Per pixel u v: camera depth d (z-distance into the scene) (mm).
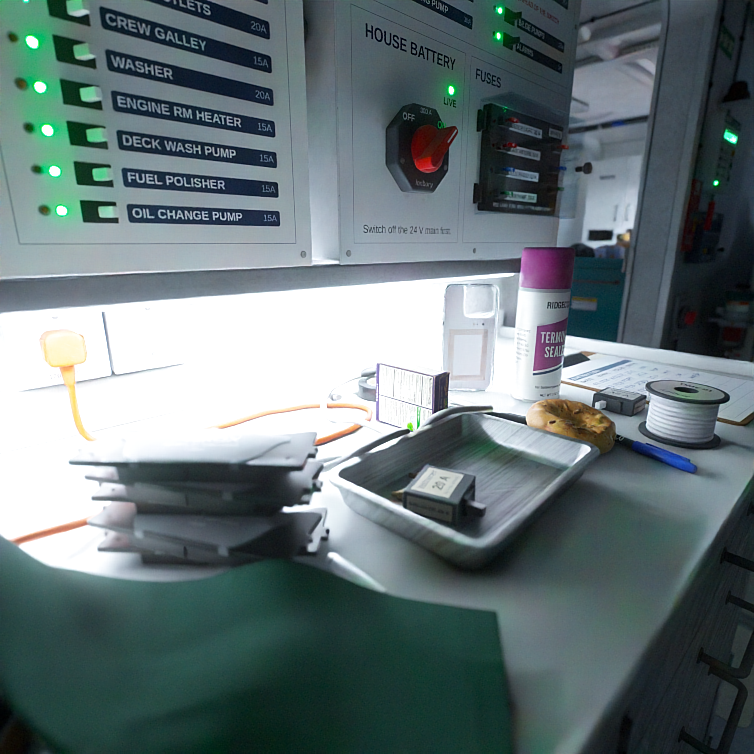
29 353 463
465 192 701
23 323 455
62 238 376
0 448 478
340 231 560
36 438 497
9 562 190
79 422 488
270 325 680
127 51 380
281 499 273
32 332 462
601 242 4233
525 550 330
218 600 257
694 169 1782
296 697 196
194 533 294
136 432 328
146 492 299
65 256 379
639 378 730
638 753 378
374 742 194
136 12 379
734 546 551
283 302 687
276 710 188
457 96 649
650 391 513
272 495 278
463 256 728
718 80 1792
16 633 171
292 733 183
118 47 376
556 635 259
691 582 302
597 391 677
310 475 301
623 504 388
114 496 308
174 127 415
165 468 285
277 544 285
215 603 255
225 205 460
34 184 357
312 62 544
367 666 226
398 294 846
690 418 490
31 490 410
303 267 541
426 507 358
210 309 615
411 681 223
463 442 497
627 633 260
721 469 448
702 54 1585
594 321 2104
